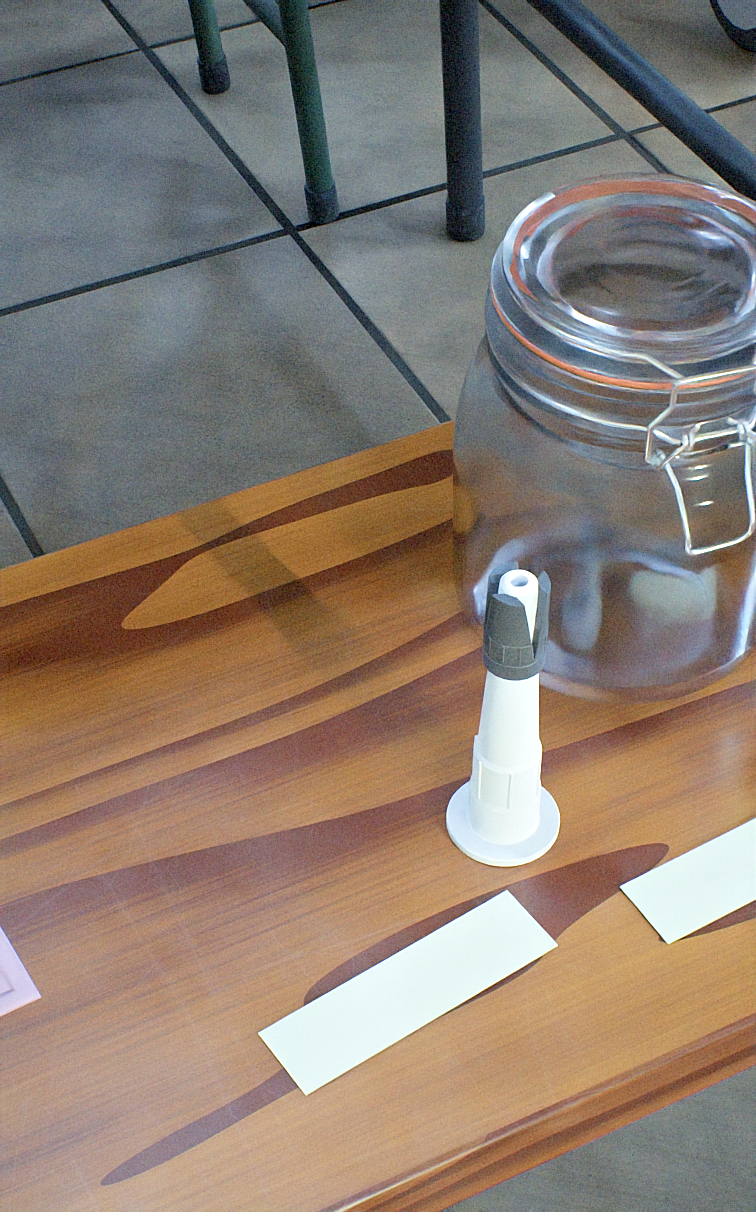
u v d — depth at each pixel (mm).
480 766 644
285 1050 612
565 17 1379
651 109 1316
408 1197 590
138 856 663
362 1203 581
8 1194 581
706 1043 616
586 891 654
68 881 656
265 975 632
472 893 653
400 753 693
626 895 653
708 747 695
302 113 1618
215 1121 597
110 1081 606
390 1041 614
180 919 646
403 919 646
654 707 708
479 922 644
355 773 687
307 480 787
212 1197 580
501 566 602
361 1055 611
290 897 652
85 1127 595
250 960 635
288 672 718
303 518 772
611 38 1351
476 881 656
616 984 630
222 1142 592
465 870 659
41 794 680
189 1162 588
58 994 627
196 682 715
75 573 752
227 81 1824
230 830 670
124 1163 587
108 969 633
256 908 649
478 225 1670
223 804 678
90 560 757
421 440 803
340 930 643
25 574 752
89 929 643
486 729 634
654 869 658
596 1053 613
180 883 656
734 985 629
